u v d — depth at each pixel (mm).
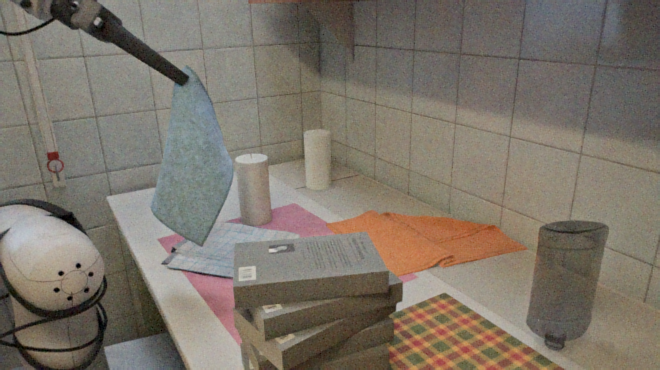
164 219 758
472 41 1016
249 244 633
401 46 1210
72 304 624
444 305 798
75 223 713
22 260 598
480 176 1073
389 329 615
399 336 726
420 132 1214
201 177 729
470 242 999
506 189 1018
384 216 1136
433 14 1095
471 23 1008
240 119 1484
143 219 1165
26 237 620
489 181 1054
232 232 1049
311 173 1309
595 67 806
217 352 703
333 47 1476
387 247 991
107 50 1242
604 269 866
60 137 1246
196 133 716
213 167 731
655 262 788
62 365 702
